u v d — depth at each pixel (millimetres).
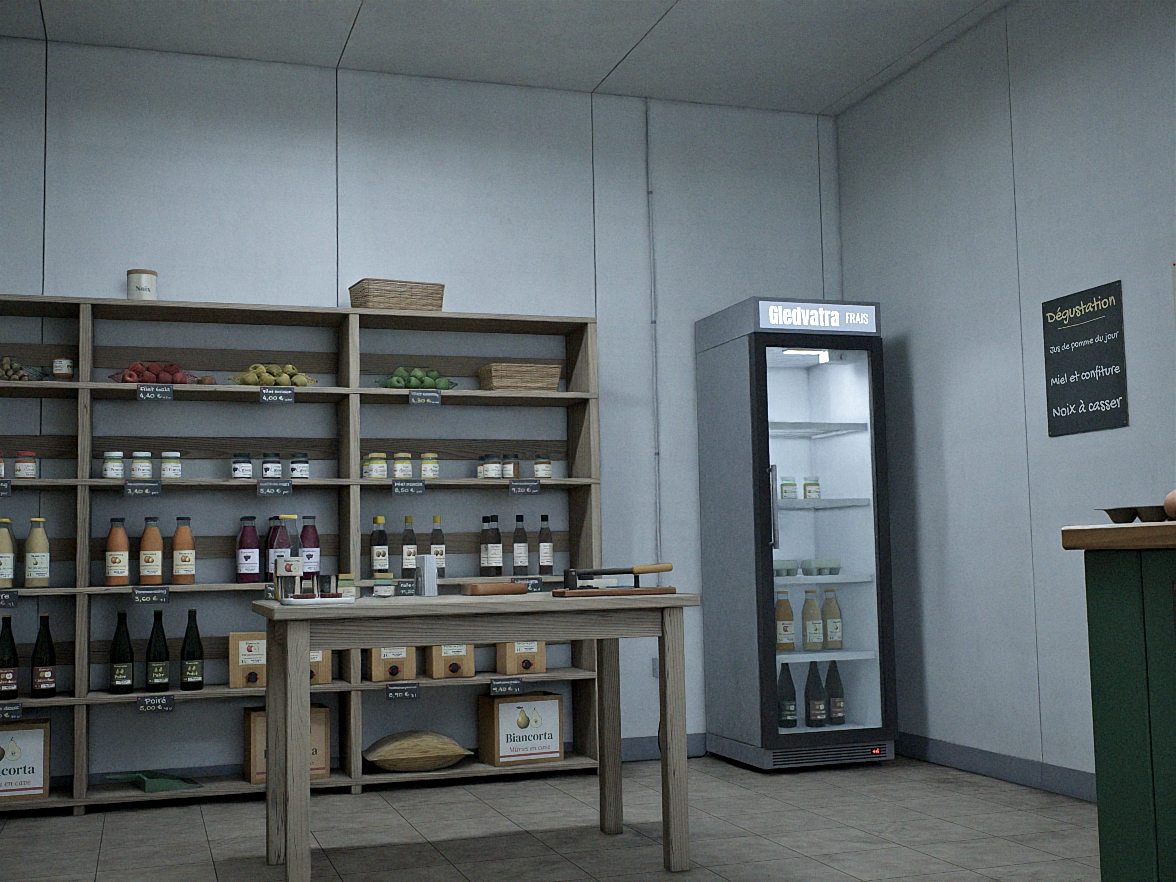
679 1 5100
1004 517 5182
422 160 5797
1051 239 4927
